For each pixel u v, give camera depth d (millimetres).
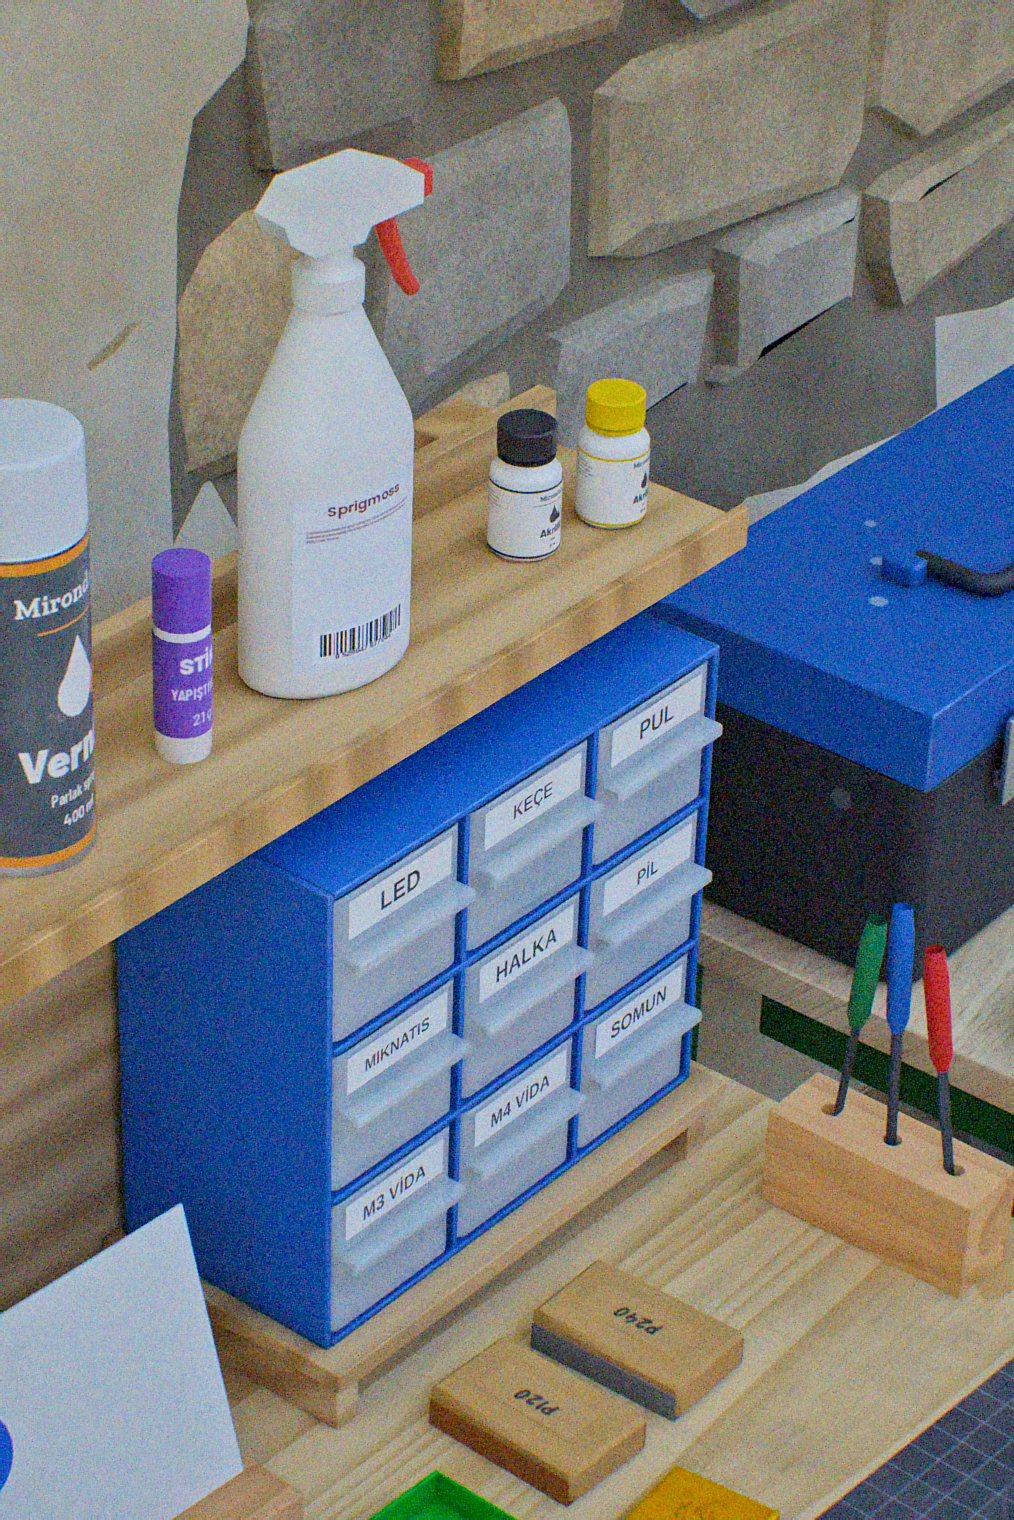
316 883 1798
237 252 2068
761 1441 1950
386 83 2113
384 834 1834
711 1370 1970
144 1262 1826
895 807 2191
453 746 1900
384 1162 1912
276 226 1727
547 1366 1960
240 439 1794
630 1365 1966
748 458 2580
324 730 1823
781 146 2451
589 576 1952
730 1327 1989
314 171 1738
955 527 2328
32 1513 1795
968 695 2171
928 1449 1945
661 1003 2076
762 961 2271
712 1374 1973
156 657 1772
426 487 1993
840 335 2630
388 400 1793
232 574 1890
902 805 2187
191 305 2046
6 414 1648
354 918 1812
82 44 1908
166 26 1954
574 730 1916
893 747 2174
